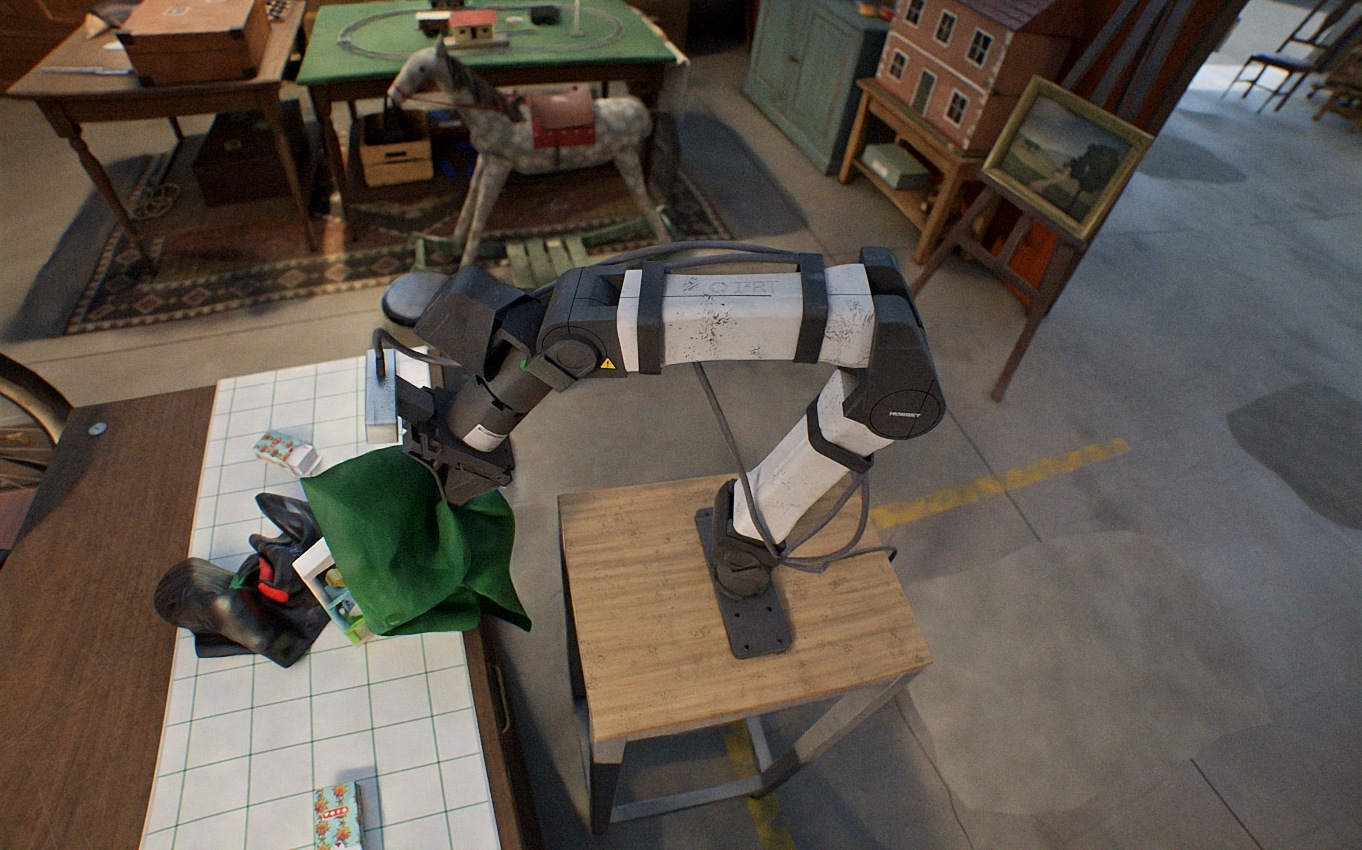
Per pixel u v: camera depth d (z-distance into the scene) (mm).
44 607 666
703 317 457
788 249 2888
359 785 591
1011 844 1352
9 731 584
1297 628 1814
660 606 746
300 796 578
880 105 2964
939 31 2517
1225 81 6598
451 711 658
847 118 3198
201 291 2321
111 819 545
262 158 2327
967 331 2641
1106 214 2378
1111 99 2191
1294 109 6108
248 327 2222
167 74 1867
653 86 2525
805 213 3123
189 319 2219
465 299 469
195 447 839
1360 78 5588
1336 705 1656
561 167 2163
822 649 728
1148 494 2135
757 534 643
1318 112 5871
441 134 2866
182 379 2024
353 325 2282
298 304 2330
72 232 2505
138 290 2291
